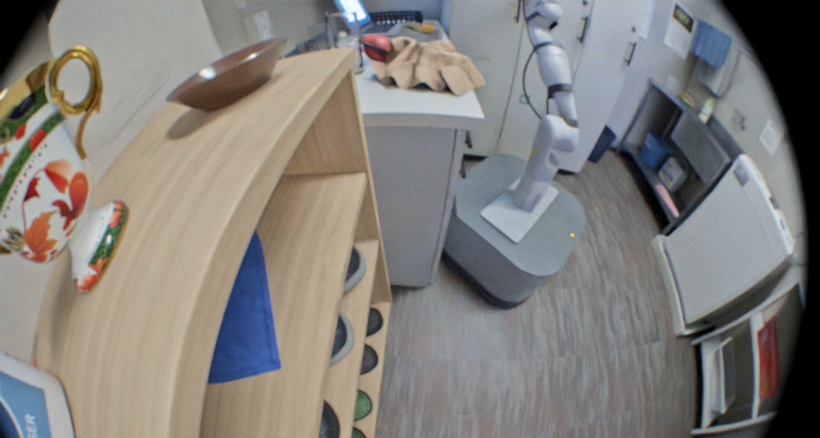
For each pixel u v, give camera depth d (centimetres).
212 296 7.3
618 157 131.8
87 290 6.7
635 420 50.6
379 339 80.7
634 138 114.1
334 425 30.3
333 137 29.3
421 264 76.5
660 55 46.0
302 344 23.0
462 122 32.2
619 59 48.3
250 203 9.3
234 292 26.3
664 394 50.4
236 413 19.3
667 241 78.9
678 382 49.5
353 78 22.2
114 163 16.6
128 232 8.8
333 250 28.2
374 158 42.3
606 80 60.8
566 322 80.5
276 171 10.9
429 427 68.7
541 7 32.8
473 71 34.7
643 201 107.9
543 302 86.1
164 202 9.3
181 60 23.2
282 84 14.9
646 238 93.8
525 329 81.9
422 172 43.9
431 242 64.7
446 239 89.7
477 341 82.2
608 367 67.2
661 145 92.7
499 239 68.4
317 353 22.5
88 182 5.9
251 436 18.1
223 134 11.8
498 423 66.1
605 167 125.1
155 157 12.9
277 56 14.0
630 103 92.4
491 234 69.4
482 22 60.5
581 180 118.7
